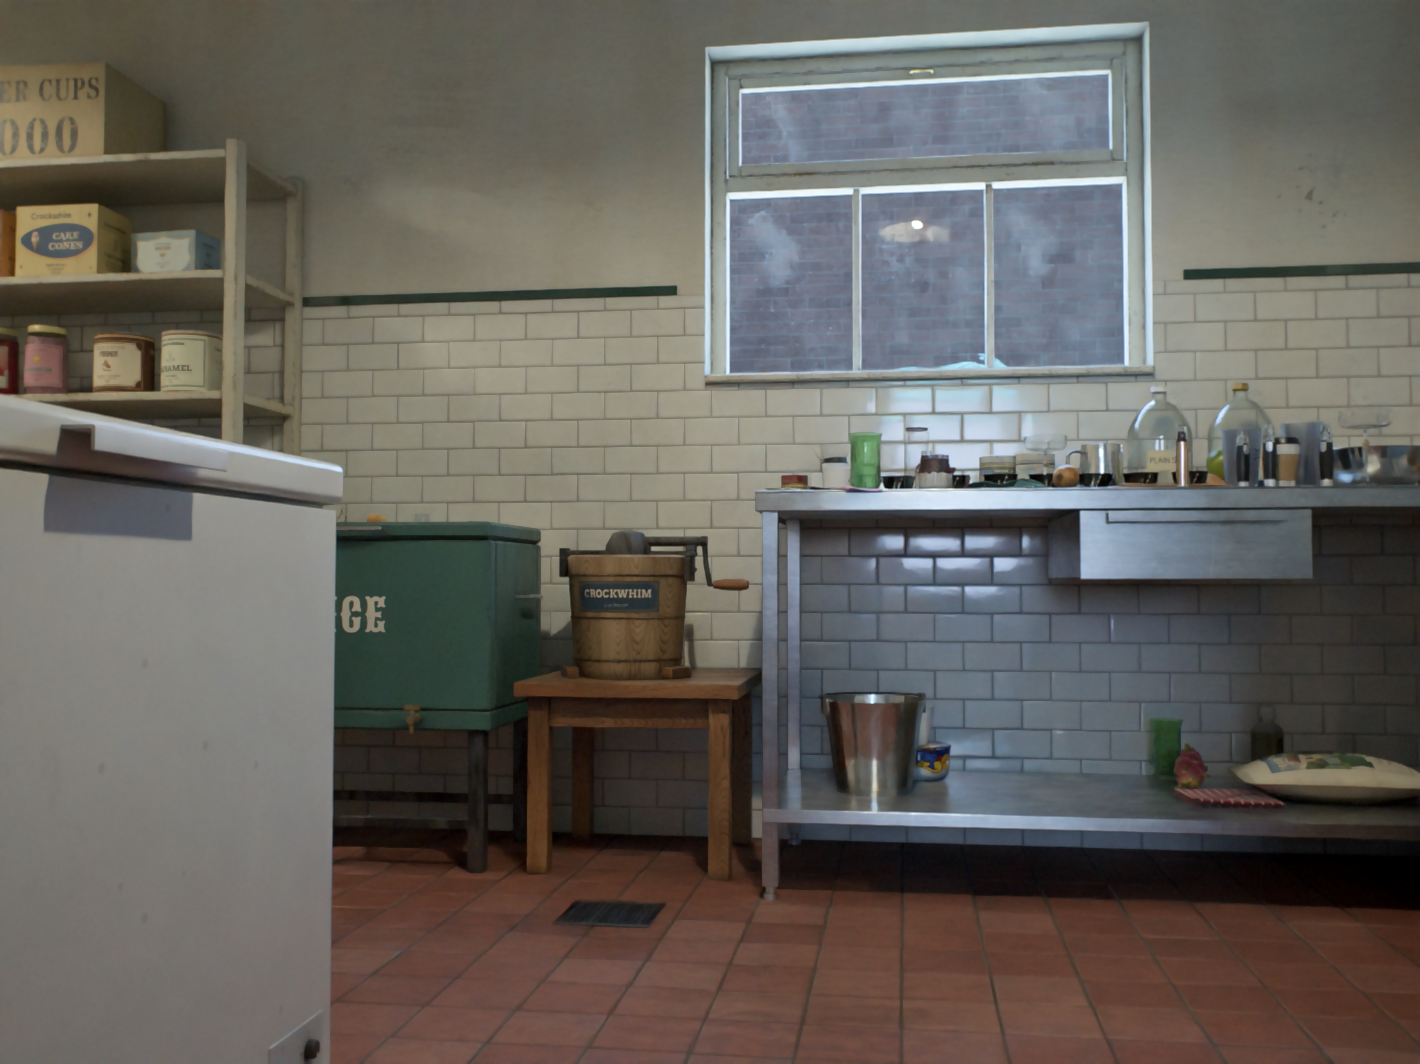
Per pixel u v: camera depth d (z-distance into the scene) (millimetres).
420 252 3879
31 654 1180
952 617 3618
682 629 3416
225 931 1513
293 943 1681
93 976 1267
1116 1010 2200
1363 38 3527
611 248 3797
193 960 1445
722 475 3724
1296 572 2797
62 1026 1220
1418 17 3509
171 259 3686
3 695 1143
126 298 3800
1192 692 3521
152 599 1370
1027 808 2971
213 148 3985
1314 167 3532
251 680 1576
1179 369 3558
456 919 2792
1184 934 2676
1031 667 3583
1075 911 2867
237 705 1543
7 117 3680
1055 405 3601
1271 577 2804
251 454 1572
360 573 3284
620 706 3223
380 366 3880
